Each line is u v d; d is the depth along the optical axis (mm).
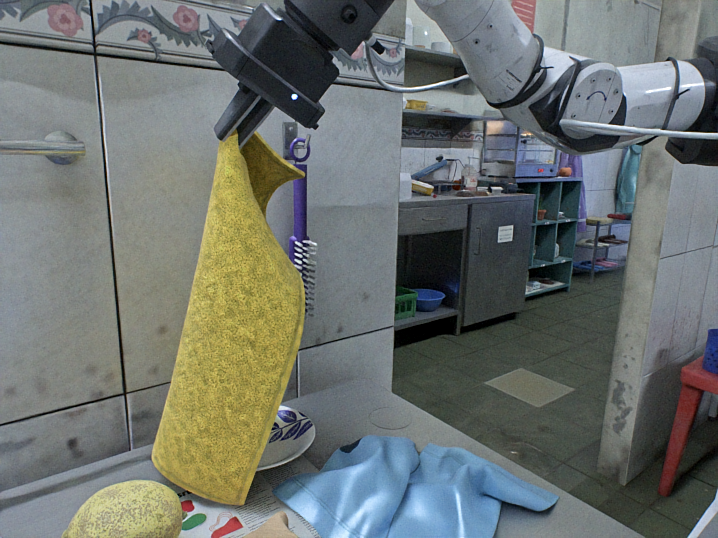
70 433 602
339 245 795
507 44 491
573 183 4091
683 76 592
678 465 1660
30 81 515
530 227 3369
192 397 502
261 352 486
